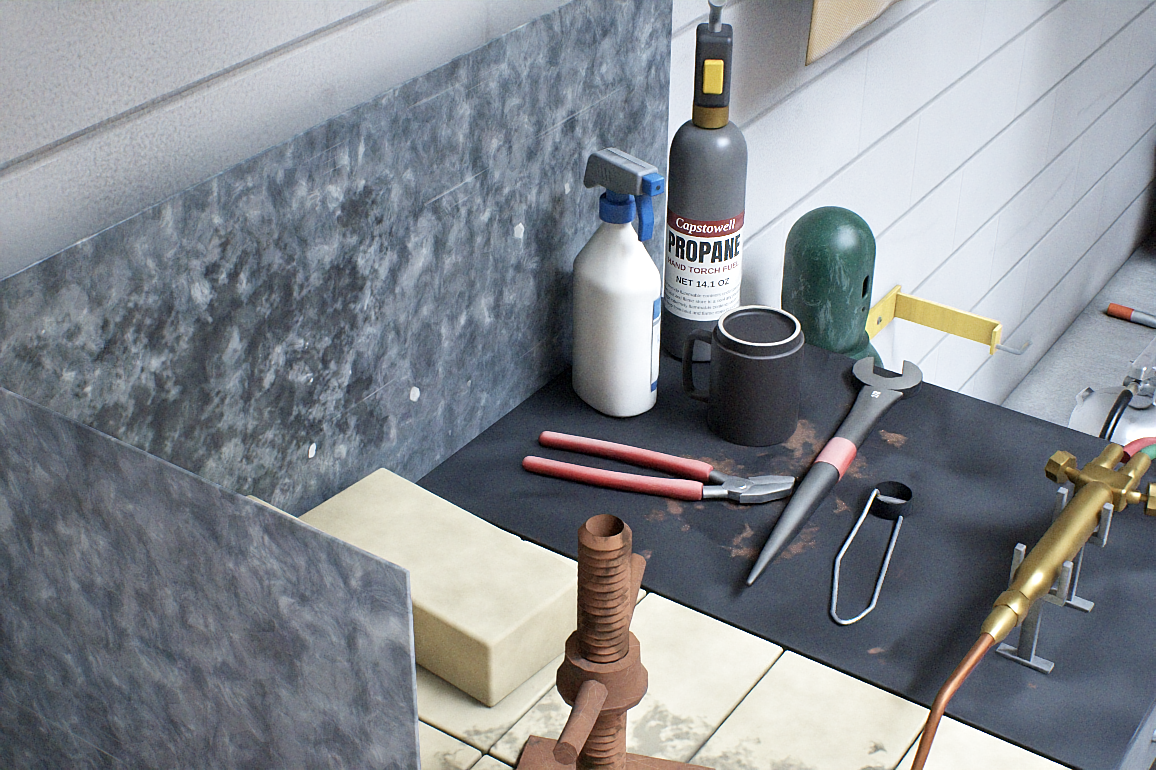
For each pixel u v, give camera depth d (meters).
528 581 1.323
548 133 1.557
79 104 1.126
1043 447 1.602
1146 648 1.357
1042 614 1.393
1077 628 1.378
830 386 1.693
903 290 2.594
